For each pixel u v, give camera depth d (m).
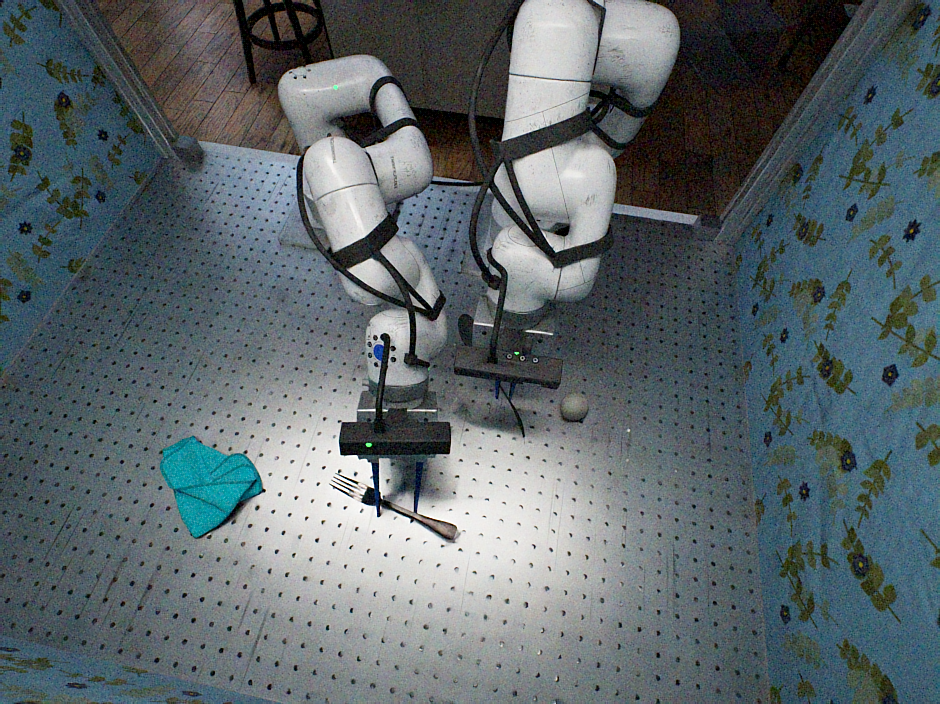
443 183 1.008
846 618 0.502
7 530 0.677
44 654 0.577
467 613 0.650
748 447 0.754
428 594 0.649
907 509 0.453
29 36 0.738
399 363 0.572
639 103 0.549
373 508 0.701
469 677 0.606
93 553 0.666
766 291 0.787
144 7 2.887
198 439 0.744
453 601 0.646
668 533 0.692
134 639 0.619
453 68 2.117
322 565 0.664
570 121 0.446
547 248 0.498
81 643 0.616
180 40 2.735
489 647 0.622
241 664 0.608
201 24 2.814
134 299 0.863
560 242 0.528
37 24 0.747
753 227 0.875
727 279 0.908
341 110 0.741
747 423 0.772
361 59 0.722
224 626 0.627
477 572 0.663
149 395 0.777
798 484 0.618
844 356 0.576
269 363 0.814
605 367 0.816
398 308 0.602
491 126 2.436
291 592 0.647
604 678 0.608
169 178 1.006
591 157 0.468
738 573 0.669
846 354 0.573
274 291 0.877
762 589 0.655
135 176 0.976
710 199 2.224
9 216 0.755
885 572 0.465
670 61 0.496
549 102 0.436
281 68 2.630
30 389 0.778
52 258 0.835
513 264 0.519
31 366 0.797
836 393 0.578
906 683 0.423
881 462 0.493
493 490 0.716
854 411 0.544
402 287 0.516
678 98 2.569
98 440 0.741
